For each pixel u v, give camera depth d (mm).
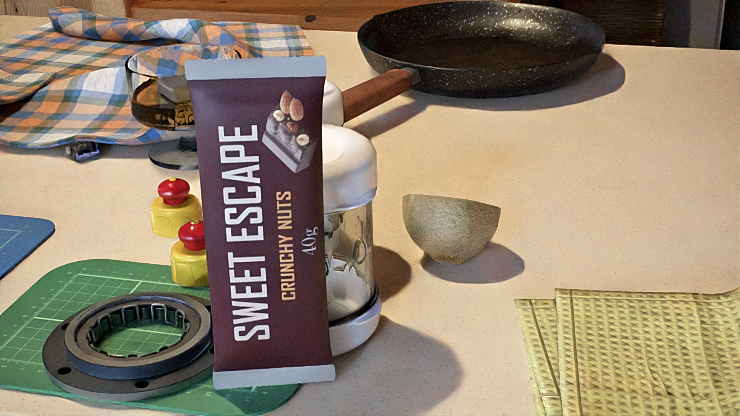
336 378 514
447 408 490
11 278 614
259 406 489
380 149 788
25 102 883
